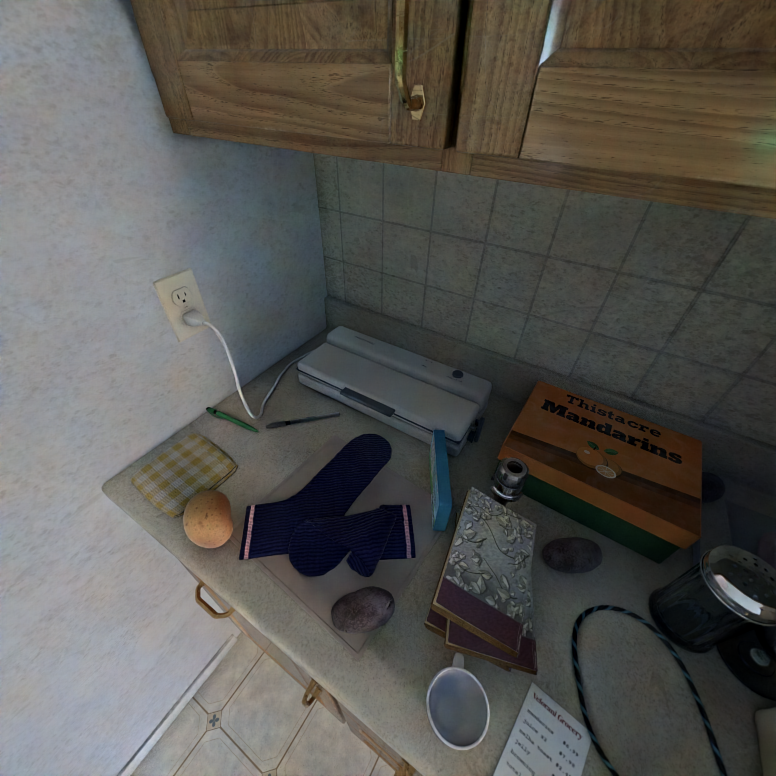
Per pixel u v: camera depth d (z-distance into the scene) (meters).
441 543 0.546
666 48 0.224
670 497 0.506
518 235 0.614
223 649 1.152
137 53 0.448
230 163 0.599
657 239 0.517
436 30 0.272
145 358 0.599
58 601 0.626
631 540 0.534
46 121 0.403
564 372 0.710
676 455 0.563
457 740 0.372
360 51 0.313
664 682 0.426
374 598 0.448
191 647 1.016
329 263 0.879
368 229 0.766
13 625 0.576
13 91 0.375
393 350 0.781
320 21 0.316
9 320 0.438
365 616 0.434
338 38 0.318
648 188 0.274
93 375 0.541
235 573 0.508
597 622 0.471
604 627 0.467
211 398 0.748
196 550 0.531
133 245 0.522
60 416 0.523
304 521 0.550
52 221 0.438
